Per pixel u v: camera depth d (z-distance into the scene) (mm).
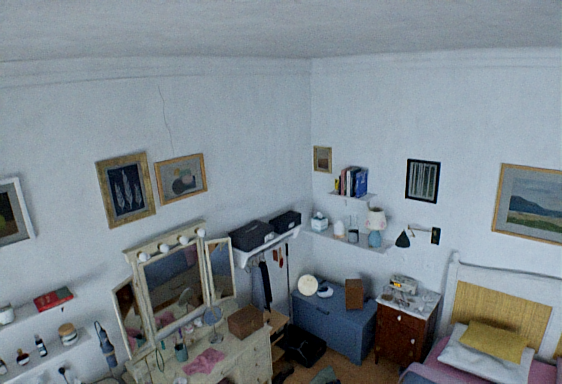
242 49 1855
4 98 1409
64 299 1641
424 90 2489
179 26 1030
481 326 2408
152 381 1952
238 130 2556
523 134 2133
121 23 895
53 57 1447
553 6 770
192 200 2343
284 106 2911
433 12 945
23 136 1503
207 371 2126
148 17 857
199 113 2264
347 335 3038
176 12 830
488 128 2270
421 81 2485
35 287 1646
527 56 1974
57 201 1677
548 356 2277
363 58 2699
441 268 2776
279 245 3197
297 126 3096
